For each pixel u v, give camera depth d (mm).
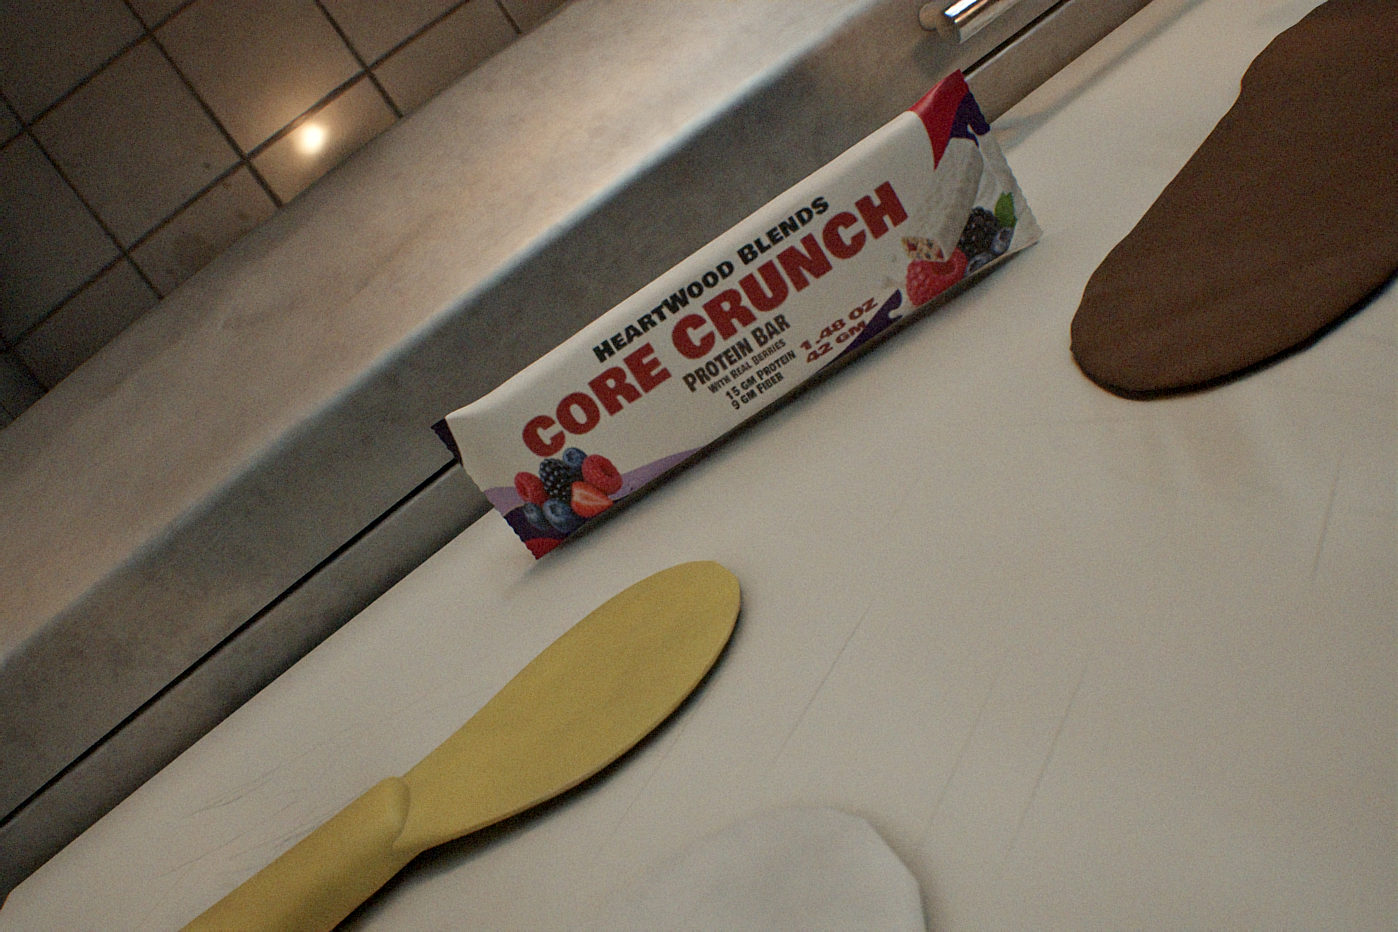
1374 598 100
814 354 232
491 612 245
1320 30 222
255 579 305
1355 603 102
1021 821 107
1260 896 84
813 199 219
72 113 632
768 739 145
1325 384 132
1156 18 320
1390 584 100
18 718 292
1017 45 336
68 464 326
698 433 238
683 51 335
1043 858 101
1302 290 147
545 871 150
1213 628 112
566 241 309
